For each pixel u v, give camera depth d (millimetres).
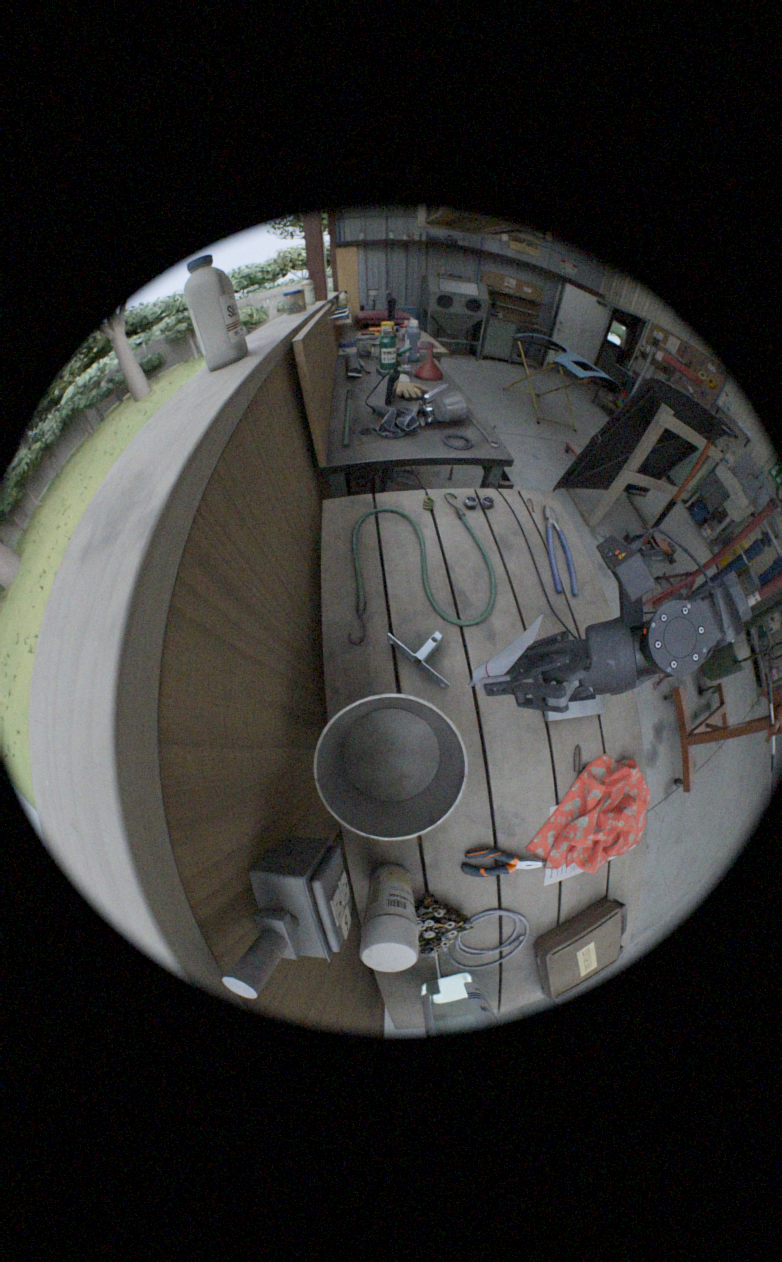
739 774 843
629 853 294
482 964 223
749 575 1233
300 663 445
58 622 98
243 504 269
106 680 87
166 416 199
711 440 539
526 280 1772
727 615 128
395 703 320
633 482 1230
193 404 200
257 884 140
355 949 278
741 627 117
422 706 295
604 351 2720
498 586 516
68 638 94
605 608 501
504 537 562
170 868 75
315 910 136
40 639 92
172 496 139
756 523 473
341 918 151
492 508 595
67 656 90
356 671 454
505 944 240
